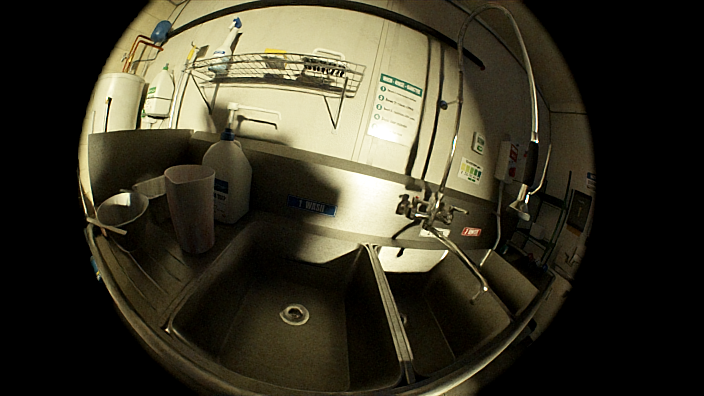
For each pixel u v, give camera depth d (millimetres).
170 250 222
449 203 608
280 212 603
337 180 578
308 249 555
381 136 601
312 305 507
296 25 480
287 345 299
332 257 565
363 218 612
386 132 598
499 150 601
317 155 589
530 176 162
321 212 604
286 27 480
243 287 428
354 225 618
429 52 510
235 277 370
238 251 394
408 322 449
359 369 204
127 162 205
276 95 562
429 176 643
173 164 478
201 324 157
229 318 292
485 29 405
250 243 488
